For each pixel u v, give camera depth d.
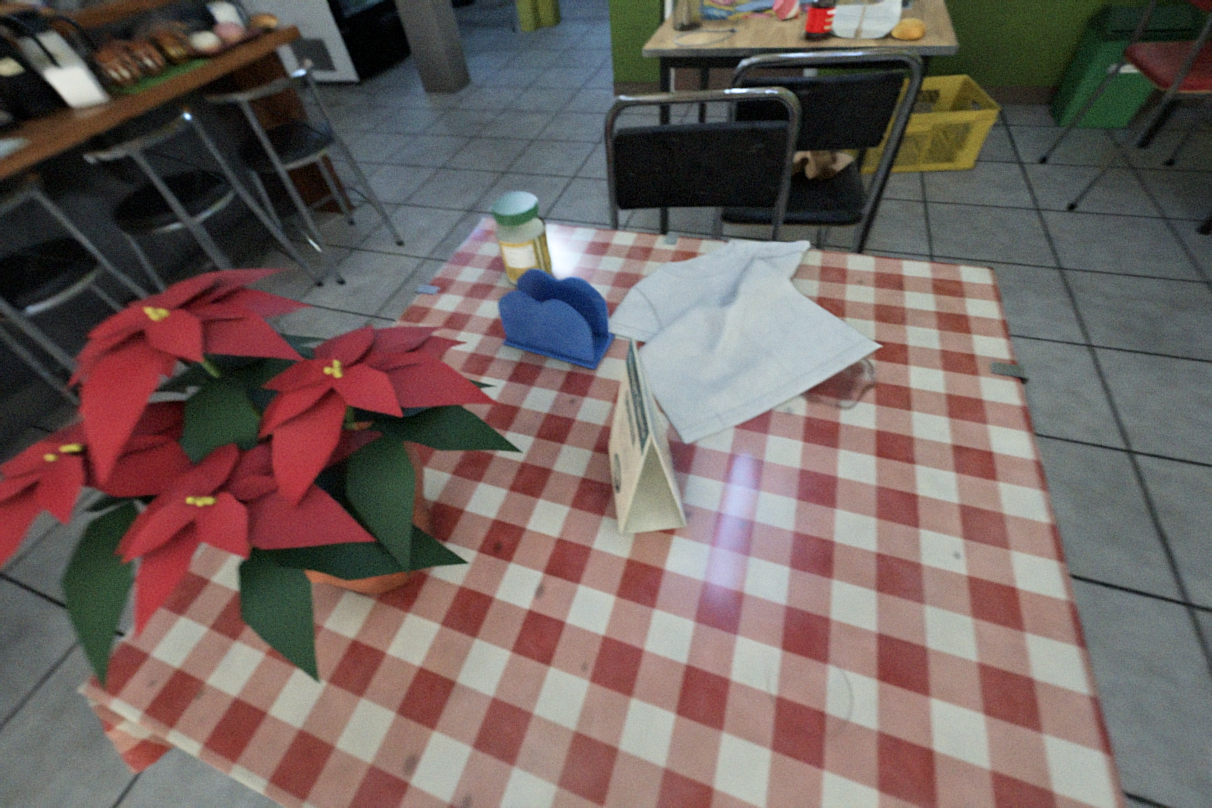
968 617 0.410
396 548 0.312
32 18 1.472
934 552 0.446
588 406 0.596
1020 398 0.543
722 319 0.631
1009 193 2.089
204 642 0.460
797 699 0.385
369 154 3.030
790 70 2.893
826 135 1.182
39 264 1.448
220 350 0.266
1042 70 2.478
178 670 0.446
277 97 2.159
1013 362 0.575
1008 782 0.342
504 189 2.563
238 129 2.225
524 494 0.527
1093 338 1.542
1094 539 1.157
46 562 1.400
